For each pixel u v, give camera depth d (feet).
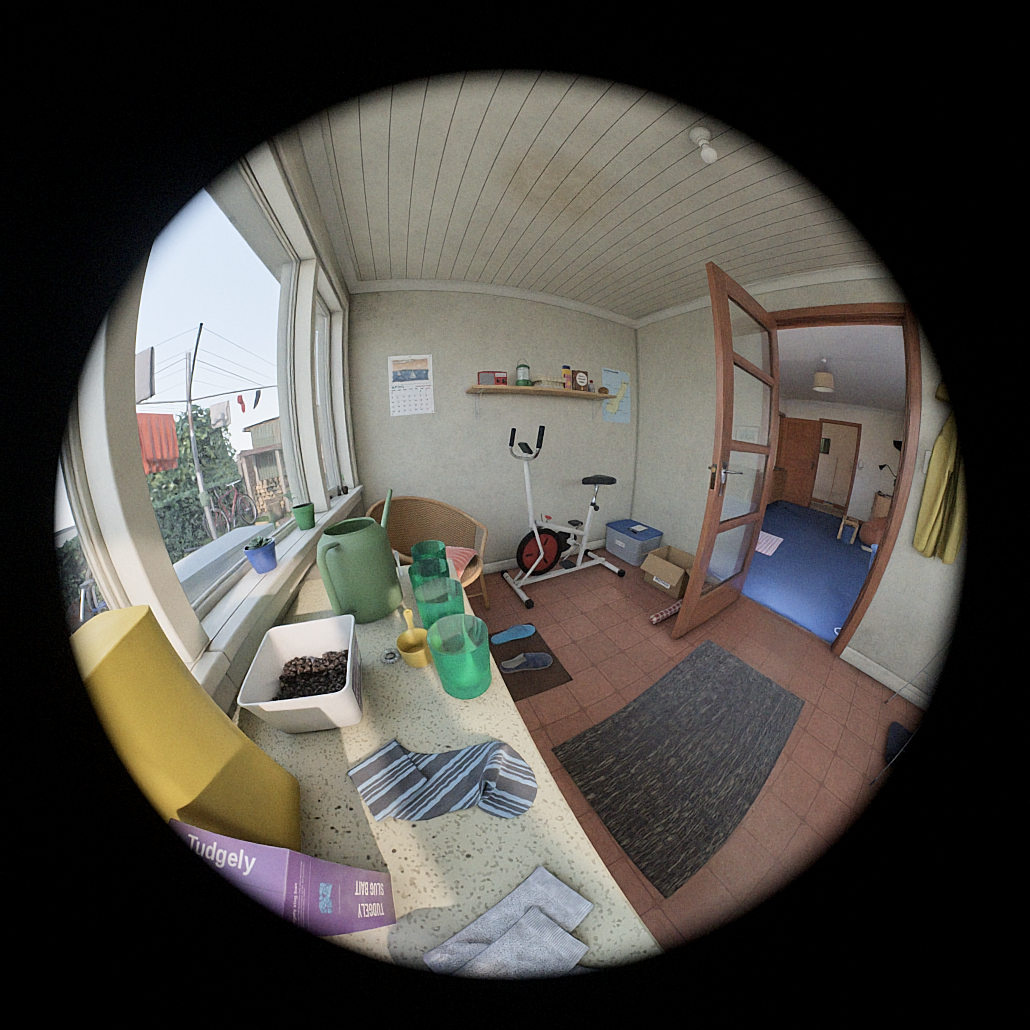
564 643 4.569
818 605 3.999
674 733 2.530
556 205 2.222
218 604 1.043
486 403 5.833
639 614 5.145
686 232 2.225
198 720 0.292
